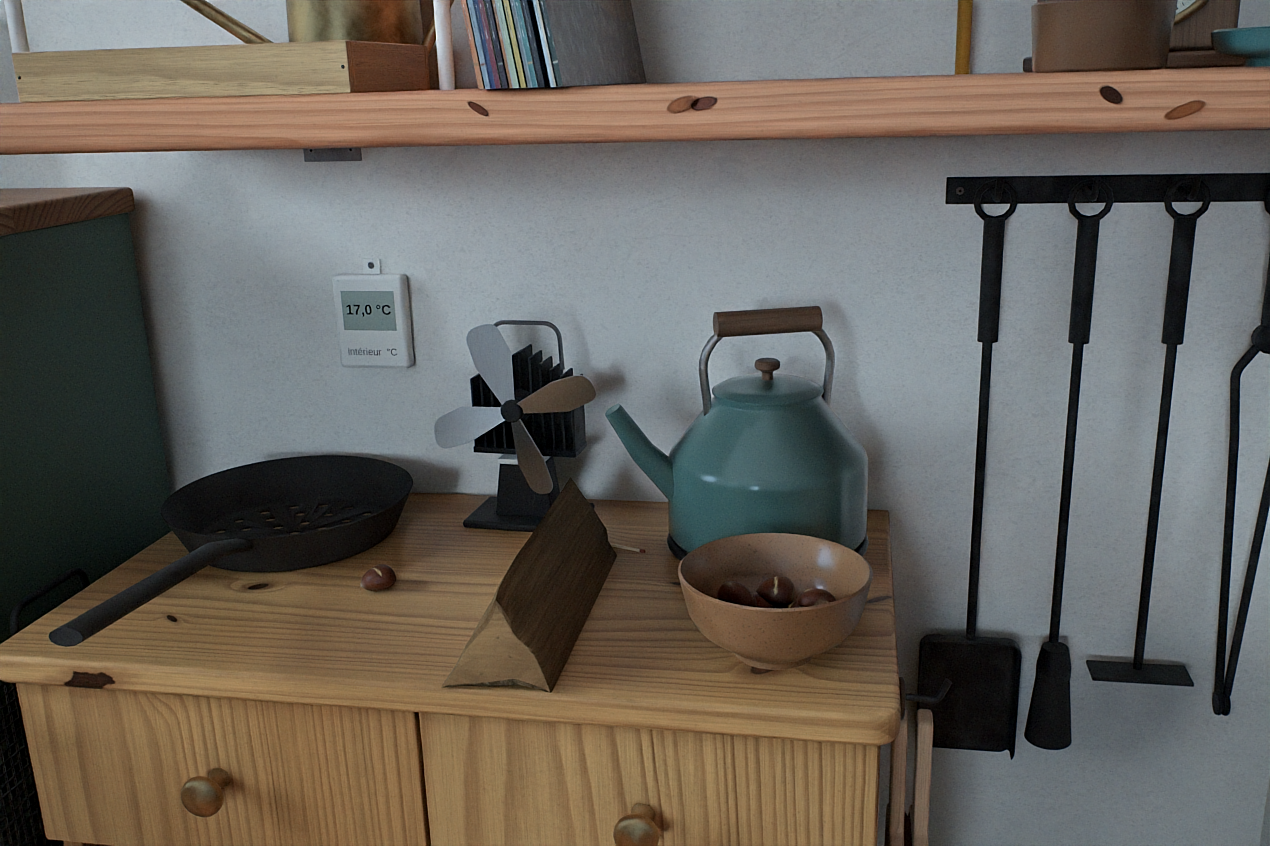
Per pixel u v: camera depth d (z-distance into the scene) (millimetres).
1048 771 1196
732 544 907
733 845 838
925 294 1083
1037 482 1113
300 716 875
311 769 887
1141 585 1093
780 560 912
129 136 839
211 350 1234
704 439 983
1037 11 750
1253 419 1061
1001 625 1160
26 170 1214
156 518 1249
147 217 1204
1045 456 1105
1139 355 1063
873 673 829
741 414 971
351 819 893
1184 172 1013
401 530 1124
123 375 1186
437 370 1193
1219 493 1085
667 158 1091
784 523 949
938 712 1174
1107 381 1075
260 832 913
